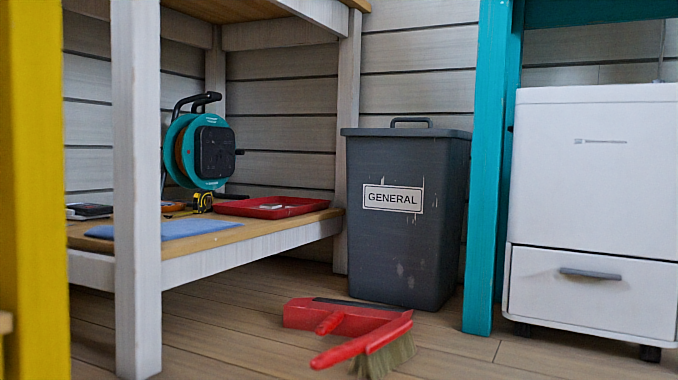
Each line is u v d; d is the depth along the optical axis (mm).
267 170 1591
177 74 1513
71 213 1018
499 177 933
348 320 928
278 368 791
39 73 464
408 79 1345
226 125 1449
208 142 1342
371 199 1123
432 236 1064
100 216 1059
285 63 1529
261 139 1593
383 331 807
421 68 1326
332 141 1471
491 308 958
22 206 459
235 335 924
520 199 902
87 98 1236
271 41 1469
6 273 471
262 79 1580
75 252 808
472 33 1257
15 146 451
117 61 694
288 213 1155
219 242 887
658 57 1074
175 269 798
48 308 489
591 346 921
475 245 947
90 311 1032
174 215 1098
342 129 1130
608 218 837
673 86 781
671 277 801
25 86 454
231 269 1417
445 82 1298
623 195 824
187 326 963
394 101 1369
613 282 841
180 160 1351
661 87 789
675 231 794
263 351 855
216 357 826
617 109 820
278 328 966
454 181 1100
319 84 1478
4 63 448
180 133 1364
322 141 1487
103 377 744
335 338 924
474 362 836
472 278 954
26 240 464
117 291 729
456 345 907
